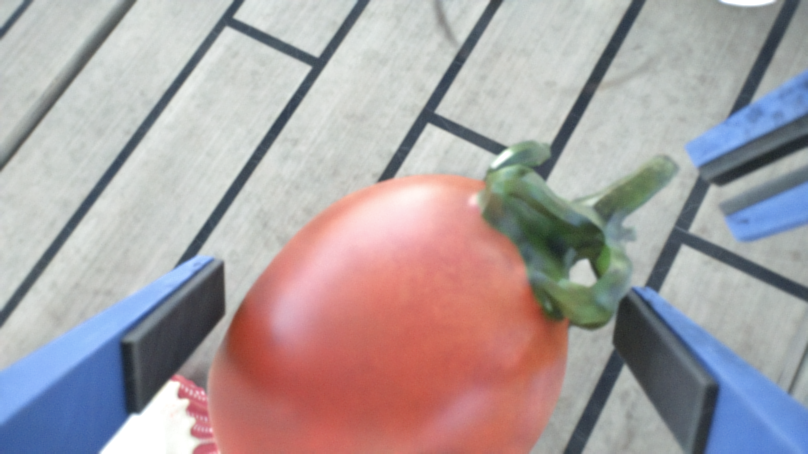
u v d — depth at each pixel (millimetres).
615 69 218
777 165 200
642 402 182
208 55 243
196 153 229
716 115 208
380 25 237
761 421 61
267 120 230
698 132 207
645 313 89
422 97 225
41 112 249
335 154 222
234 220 218
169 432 157
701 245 195
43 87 248
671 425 77
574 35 225
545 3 231
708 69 214
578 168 208
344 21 240
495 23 231
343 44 237
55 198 231
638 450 178
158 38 249
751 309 187
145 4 255
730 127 68
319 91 231
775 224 65
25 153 239
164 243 219
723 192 199
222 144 229
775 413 61
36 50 255
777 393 66
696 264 193
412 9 238
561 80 220
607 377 186
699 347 77
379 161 219
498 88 222
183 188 225
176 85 240
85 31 255
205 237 218
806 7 217
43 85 249
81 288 217
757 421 61
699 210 198
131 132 236
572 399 185
